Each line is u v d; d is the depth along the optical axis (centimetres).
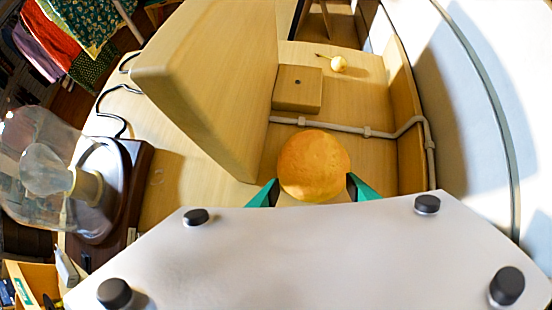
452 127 12.2
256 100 15.2
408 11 17.8
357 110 22.9
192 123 7.8
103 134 24.9
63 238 18.3
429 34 14.3
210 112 7.6
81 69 76.6
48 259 84.8
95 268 14.4
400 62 20.0
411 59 19.3
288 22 48.5
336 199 19.3
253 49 11.9
